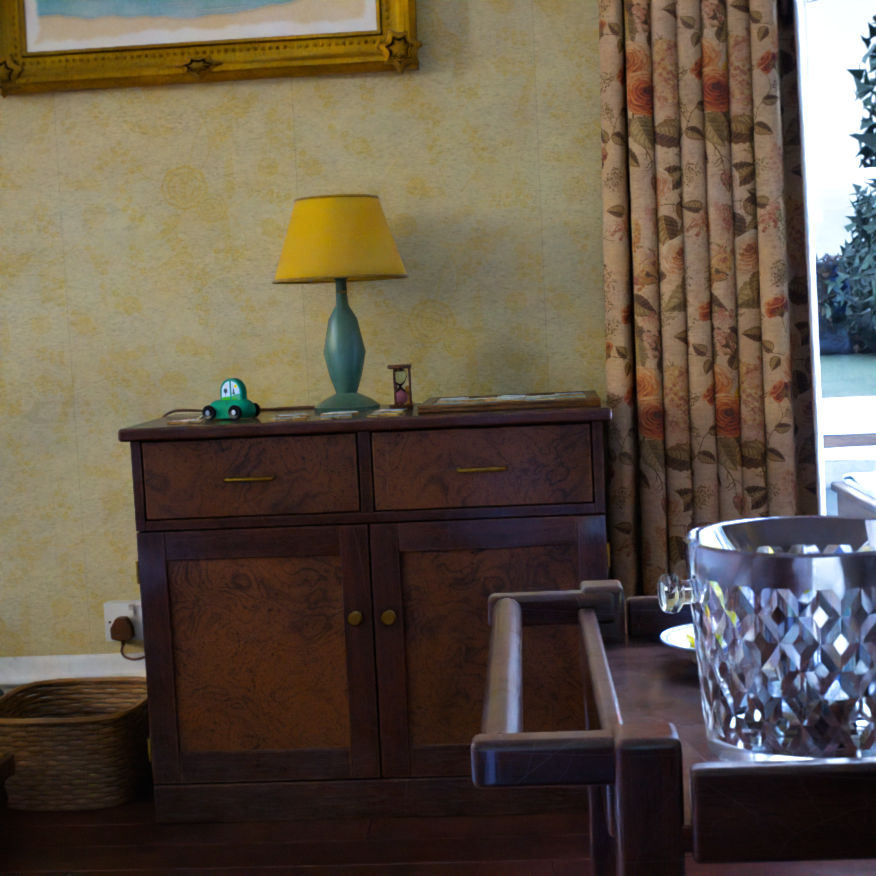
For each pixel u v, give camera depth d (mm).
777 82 2809
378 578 2676
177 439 2663
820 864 2388
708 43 2822
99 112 3081
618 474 2950
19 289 3124
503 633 973
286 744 2721
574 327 3063
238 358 3110
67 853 2608
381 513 2667
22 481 3160
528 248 3054
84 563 3168
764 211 2831
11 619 3188
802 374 2928
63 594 3176
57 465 3152
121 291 3112
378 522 2686
